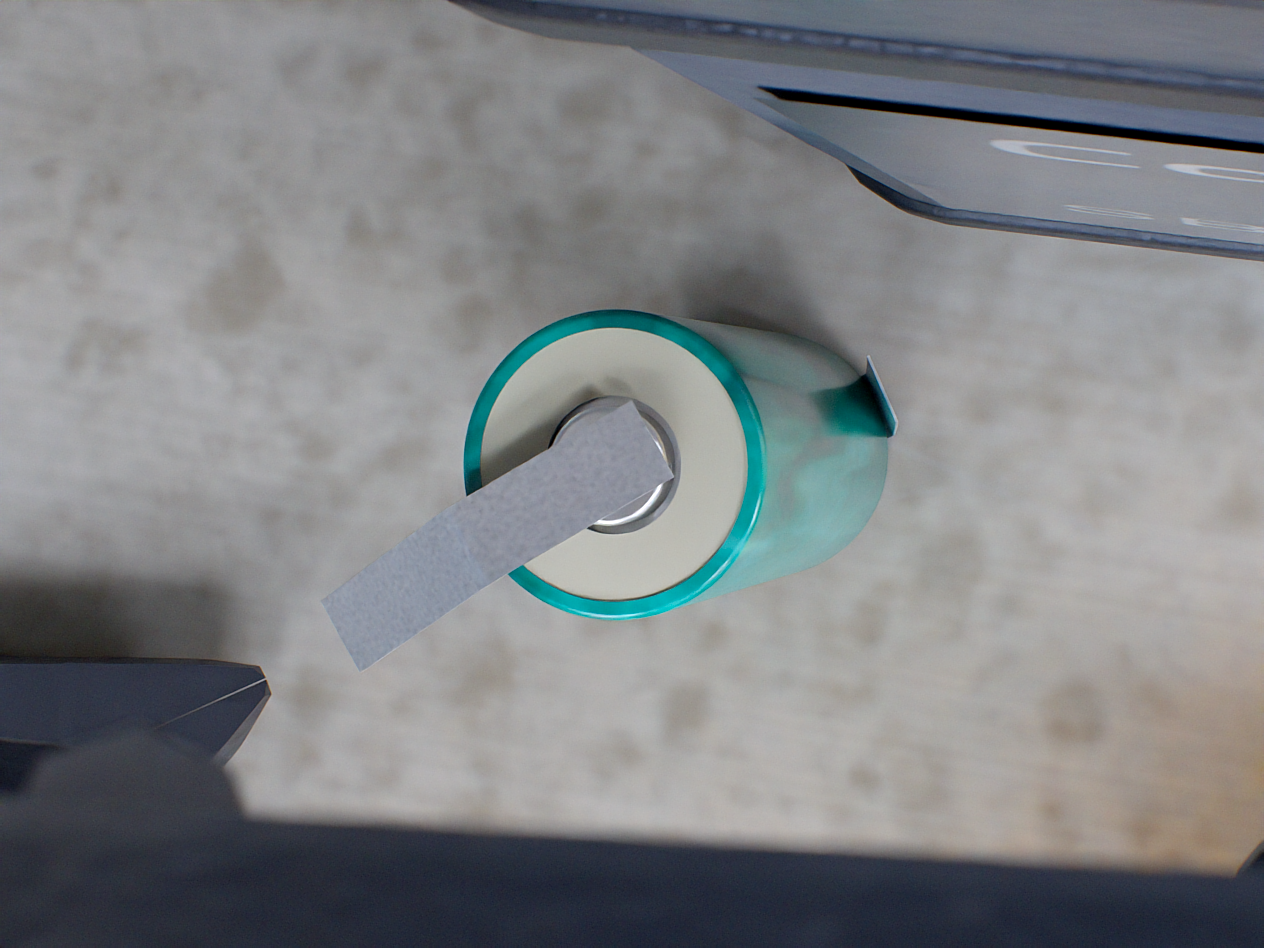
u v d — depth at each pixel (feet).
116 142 0.733
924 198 0.642
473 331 0.721
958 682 0.706
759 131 0.710
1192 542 0.697
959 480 0.705
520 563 0.550
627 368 0.552
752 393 0.551
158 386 0.733
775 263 0.710
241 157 0.729
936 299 0.705
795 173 0.709
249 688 0.699
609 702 0.718
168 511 0.733
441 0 0.721
